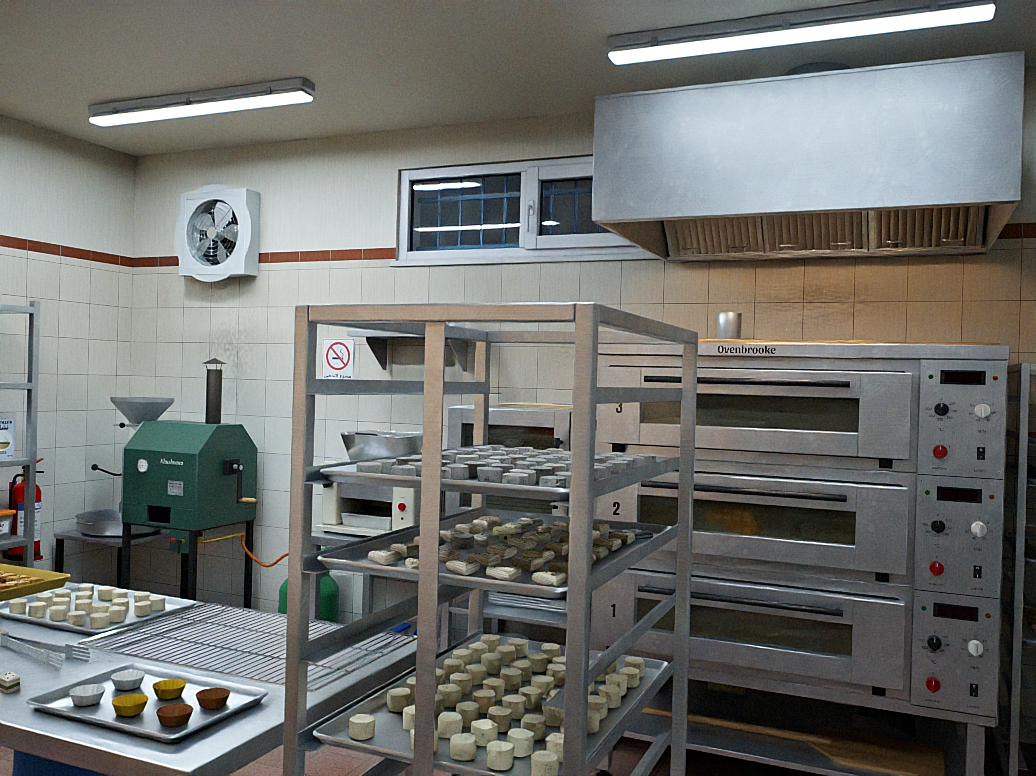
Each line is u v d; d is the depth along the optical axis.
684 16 3.077
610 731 1.367
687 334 1.633
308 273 4.813
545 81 3.785
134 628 1.978
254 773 3.222
